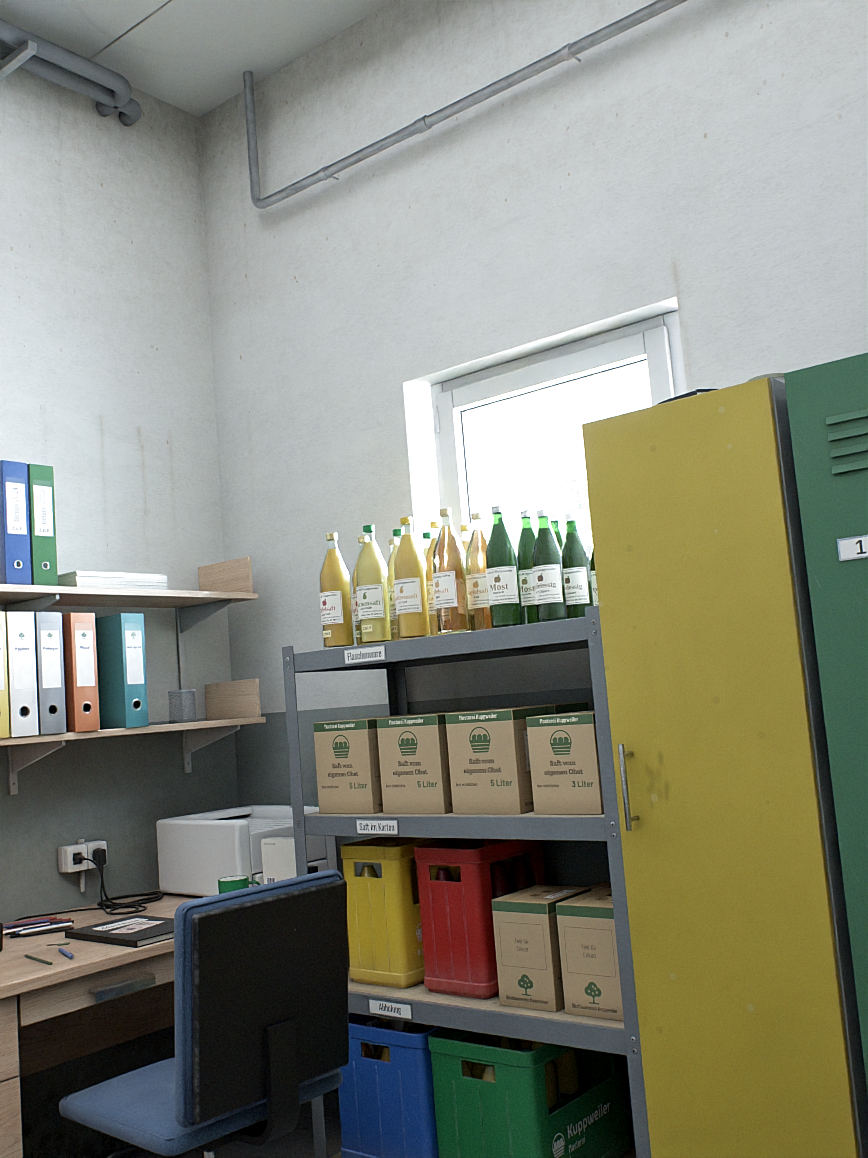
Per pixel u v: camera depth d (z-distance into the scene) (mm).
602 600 2247
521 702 2985
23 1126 2953
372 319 3384
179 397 3714
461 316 3166
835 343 2487
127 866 3314
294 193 3539
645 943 2156
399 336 3312
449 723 2592
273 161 3696
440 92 3248
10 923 2867
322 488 3491
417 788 2647
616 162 2863
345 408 3441
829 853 1967
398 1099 2629
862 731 1912
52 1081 3035
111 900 3219
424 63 3292
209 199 3900
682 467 2146
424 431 3348
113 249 3579
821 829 1957
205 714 3622
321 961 2330
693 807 2104
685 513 2138
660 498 2173
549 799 2411
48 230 3394
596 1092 2583
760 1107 1999
